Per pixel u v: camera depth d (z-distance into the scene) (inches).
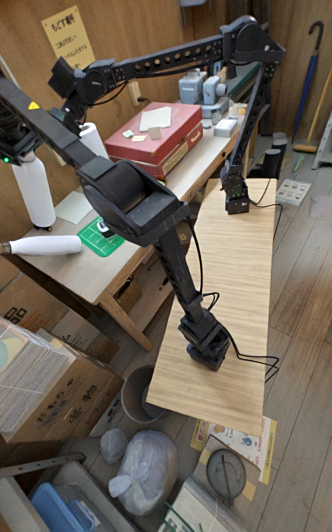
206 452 40.73
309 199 73.79
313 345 51.03
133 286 51.86
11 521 27.32
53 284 51.42
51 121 15.36
